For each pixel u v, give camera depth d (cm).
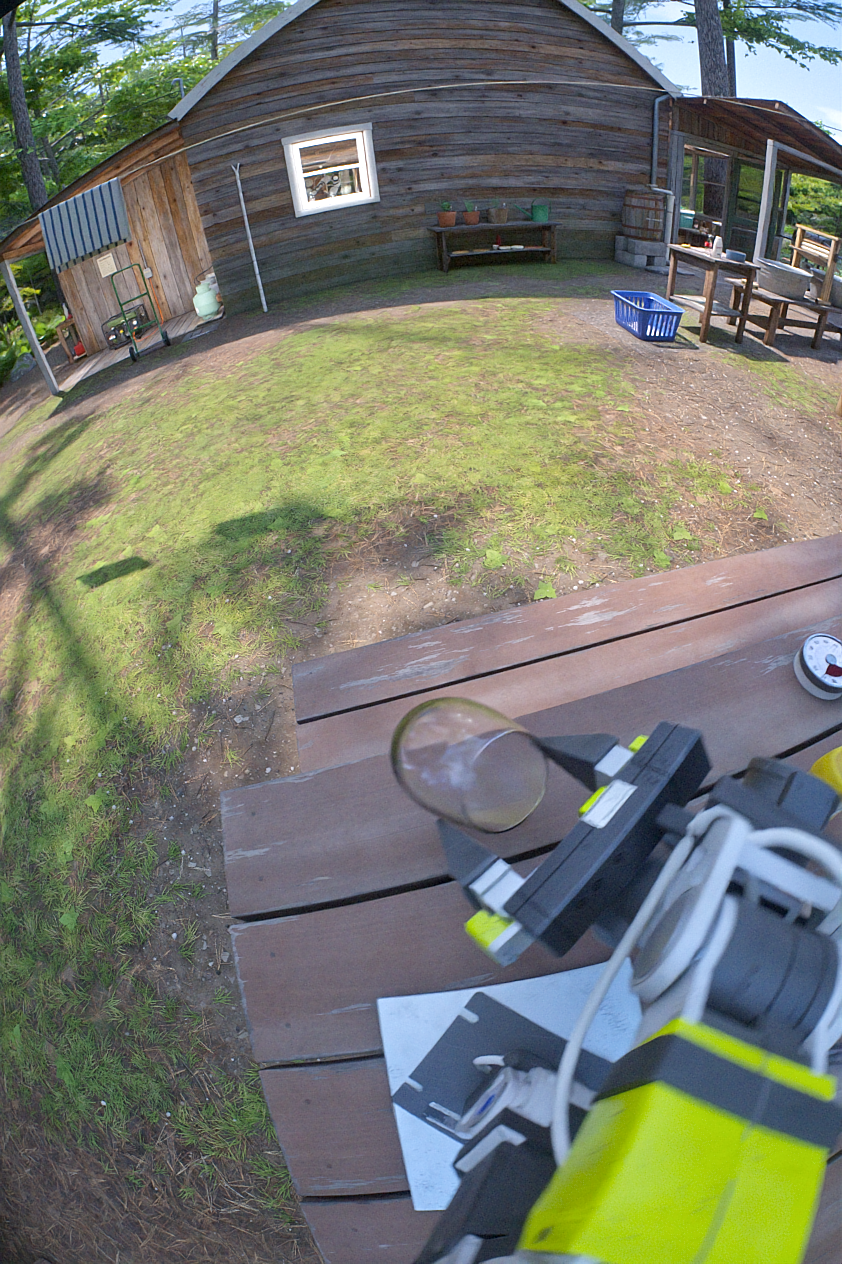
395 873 43.2
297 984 36.8
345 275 468.3
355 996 36.3
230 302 442.6
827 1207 16.6
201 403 287.4
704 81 418.6
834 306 305.1
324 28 192.7
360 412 247.4
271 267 427.9
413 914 40.8
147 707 143.4
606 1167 7.0
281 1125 28.2
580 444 215.5
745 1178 6.0
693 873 17.7
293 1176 24.9
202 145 272.9
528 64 279.0
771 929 13.5
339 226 414.9
